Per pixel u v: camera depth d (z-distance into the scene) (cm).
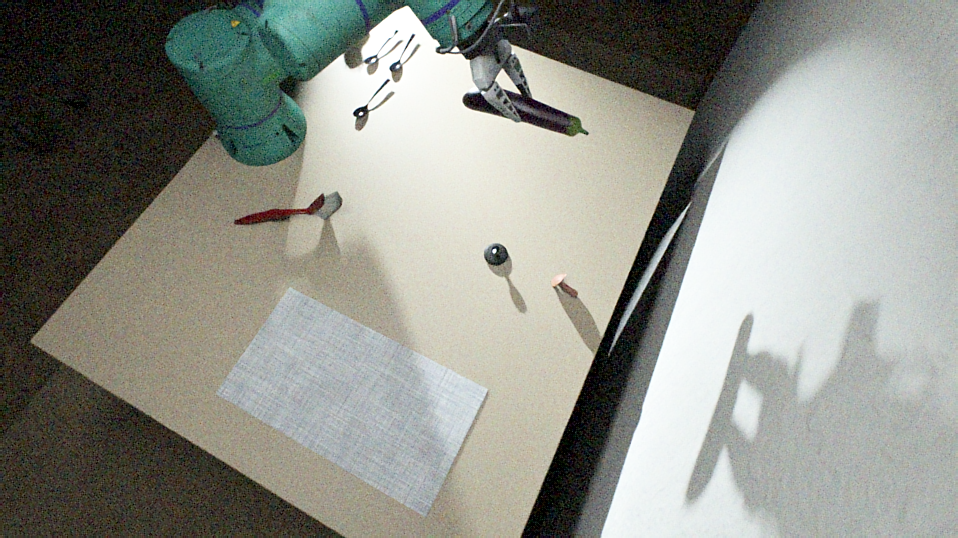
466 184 112.9
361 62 128.2
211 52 91.9
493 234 107.6
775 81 99.5
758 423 49.9
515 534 84.4
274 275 104.3
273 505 158.7
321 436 91.0
